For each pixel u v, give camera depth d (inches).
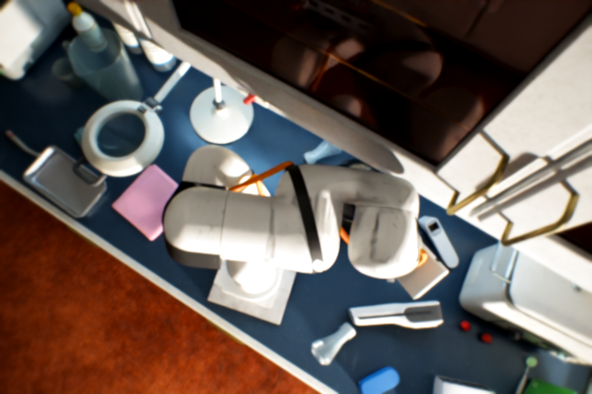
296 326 36.28
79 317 67.59
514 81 16.95
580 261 16.50
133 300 68.81
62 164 40.11
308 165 17.20
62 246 71.15
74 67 43.68
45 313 67.56
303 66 20.35
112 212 38.84
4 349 65.54
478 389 33.37
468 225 39.82
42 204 38.81
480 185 15.85
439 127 19.58
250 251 16.17
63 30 44.70
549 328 28.71
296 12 16.75
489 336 35.77
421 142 19.29
